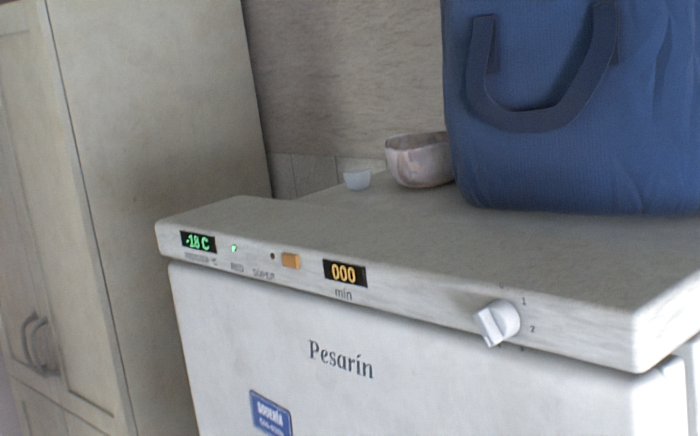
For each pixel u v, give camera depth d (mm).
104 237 1640
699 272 576
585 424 573
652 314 529
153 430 1745
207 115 1778
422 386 689
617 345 534
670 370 552
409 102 1541
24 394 2162
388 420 734
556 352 574
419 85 1512
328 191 1118
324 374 789
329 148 1743
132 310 1692
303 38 1716
